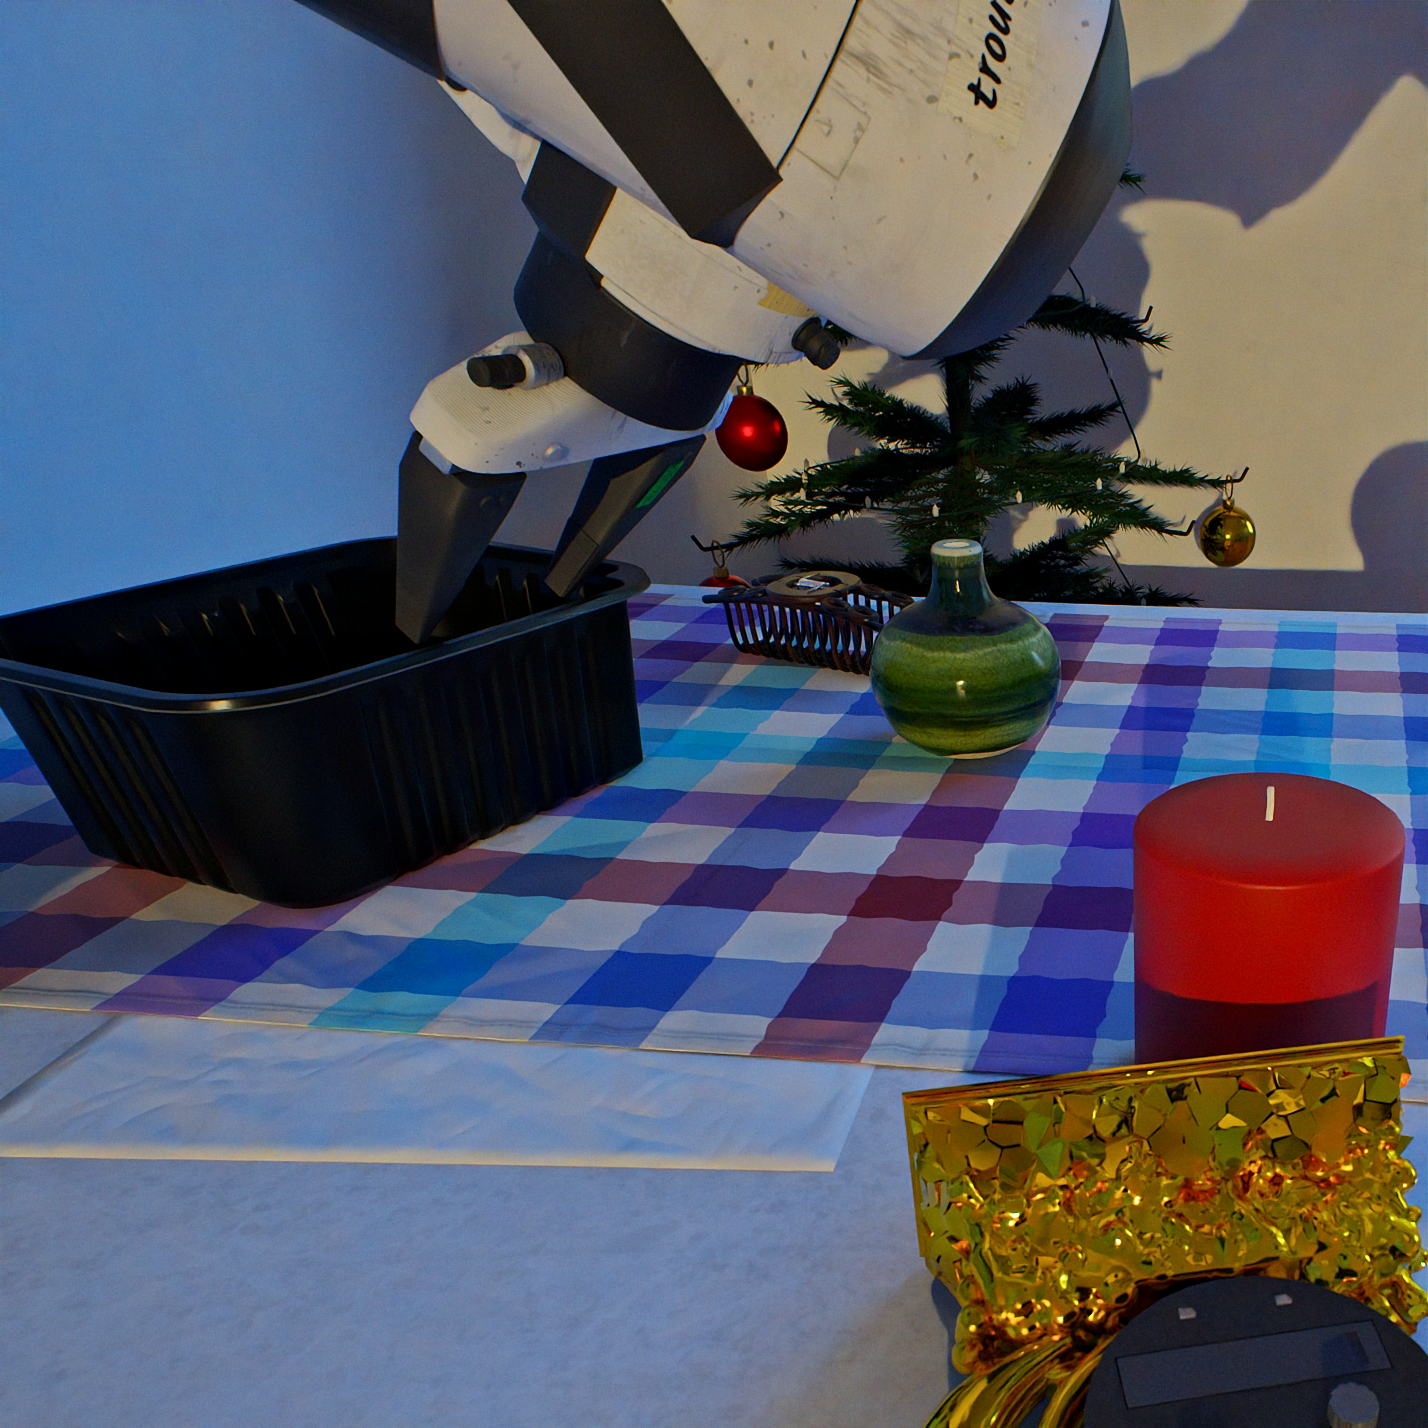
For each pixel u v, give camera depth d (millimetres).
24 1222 329
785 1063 382
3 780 552
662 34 253
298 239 795
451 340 926
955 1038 392
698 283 376
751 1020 400
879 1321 297
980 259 294
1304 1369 232
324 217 813
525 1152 348
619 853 498
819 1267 311
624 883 477
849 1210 328
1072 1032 395
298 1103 367
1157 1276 264
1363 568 1395
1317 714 628
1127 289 1296
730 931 447
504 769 500
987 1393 248
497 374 385
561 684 510
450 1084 374
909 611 561
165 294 711
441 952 435
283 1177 341
